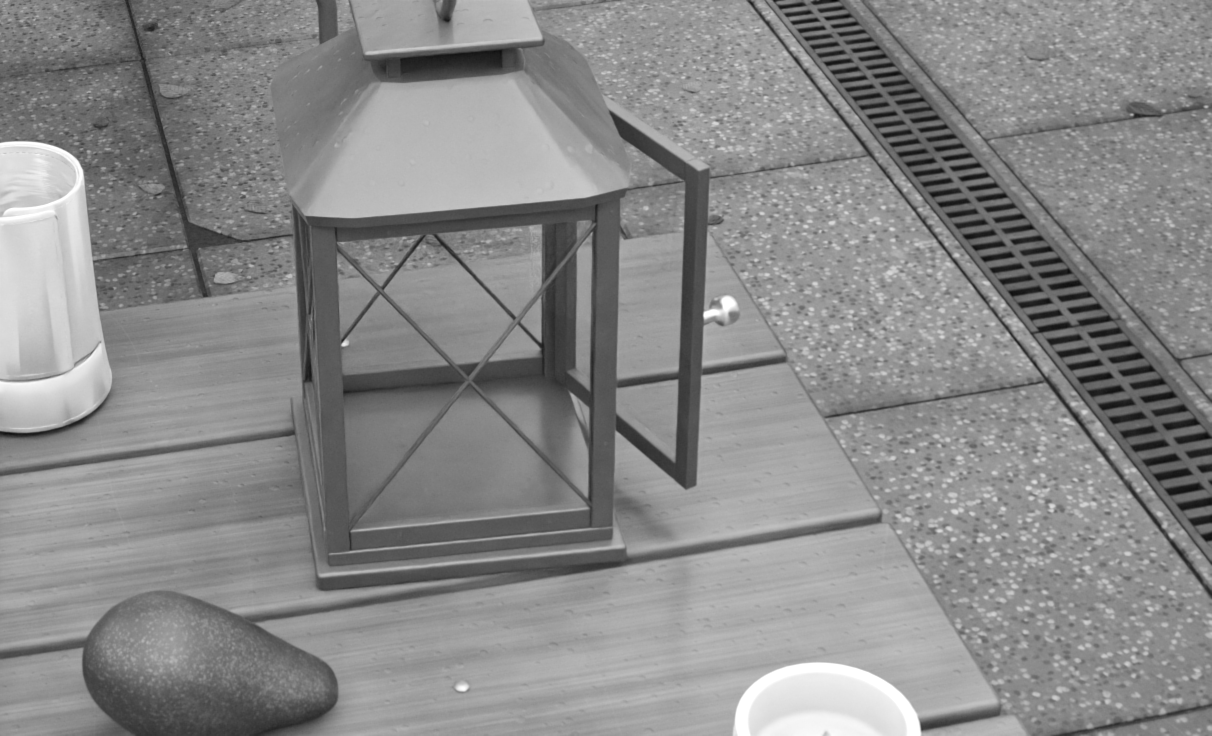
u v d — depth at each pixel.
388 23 1.097
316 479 1.215
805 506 1.196
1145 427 2.429
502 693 1.091
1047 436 2.425
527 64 1.100
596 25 3.313
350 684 1.104
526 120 1.083
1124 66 3.111
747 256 2.769
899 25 3.256
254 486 1.242
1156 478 2.363
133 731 1.051
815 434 1.248
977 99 3.060
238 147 3.076
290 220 2.909
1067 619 2.177
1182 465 2.366
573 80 1.137
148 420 1.299
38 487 1.253
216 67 3.276
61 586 1.180
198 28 3.383
